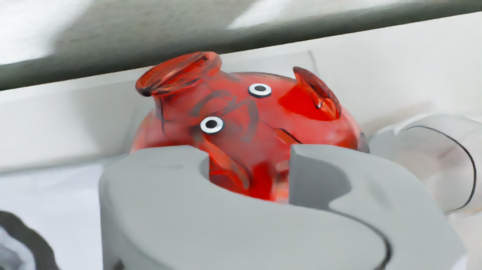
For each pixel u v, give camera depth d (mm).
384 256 158
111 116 400
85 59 429
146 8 370
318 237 166
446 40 472
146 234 167
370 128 440
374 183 198
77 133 393
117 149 396
